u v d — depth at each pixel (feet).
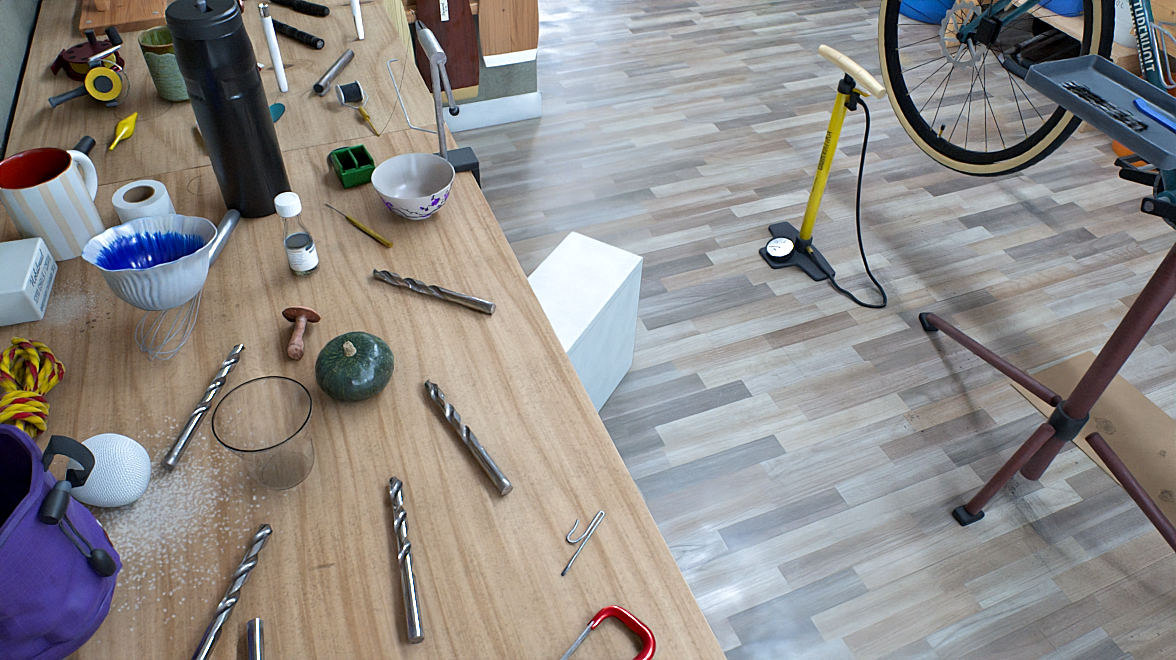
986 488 5.448
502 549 2.125
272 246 3.008
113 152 3.442
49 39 4.220
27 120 3.618
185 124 3.622
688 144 9.149
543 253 7.653
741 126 9.478
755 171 8.788
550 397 2.512
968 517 5.576
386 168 3.158
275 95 3.832
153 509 2.176
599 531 2.173
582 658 1.920
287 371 2.557
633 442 6.061
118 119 3.641
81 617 1.793
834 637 4.997
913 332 7.019
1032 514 5.690
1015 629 5.059
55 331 2.653
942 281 7.534
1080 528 5.614
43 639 1.791
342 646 1.922
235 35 2.679
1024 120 9.827
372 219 3.145
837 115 6.677
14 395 2.291
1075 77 4.506
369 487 2.252
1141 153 3.901
